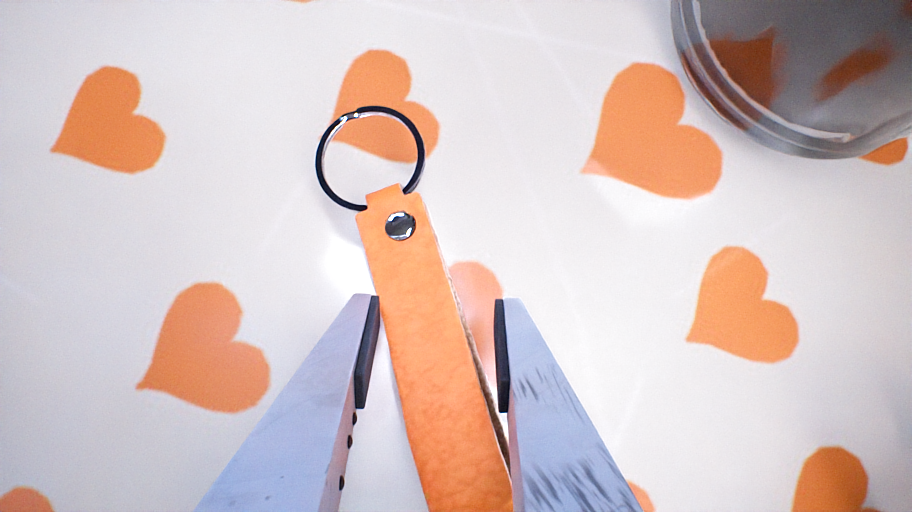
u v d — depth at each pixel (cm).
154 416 21.3
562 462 12.8
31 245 21.8
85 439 21.0
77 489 20.7
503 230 23.0
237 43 23.4
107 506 20.7
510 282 22.7
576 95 24.0
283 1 23.8
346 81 23.5
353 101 23.4
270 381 21.7
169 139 22.7
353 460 21.4
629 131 23.9
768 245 23.6
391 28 23.9
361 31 23.8
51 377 21.2
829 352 23.1
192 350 21.7
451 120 23.5
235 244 22.3
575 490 12.2
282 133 23.0
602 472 12.6
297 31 23.7
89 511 20.7
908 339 23.4
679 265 23.2
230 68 23.3
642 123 24.0
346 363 15.5
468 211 23.0
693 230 23.5
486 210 23.1
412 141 23.3
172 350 21.6
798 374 22.9
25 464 20.7
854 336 23.2
